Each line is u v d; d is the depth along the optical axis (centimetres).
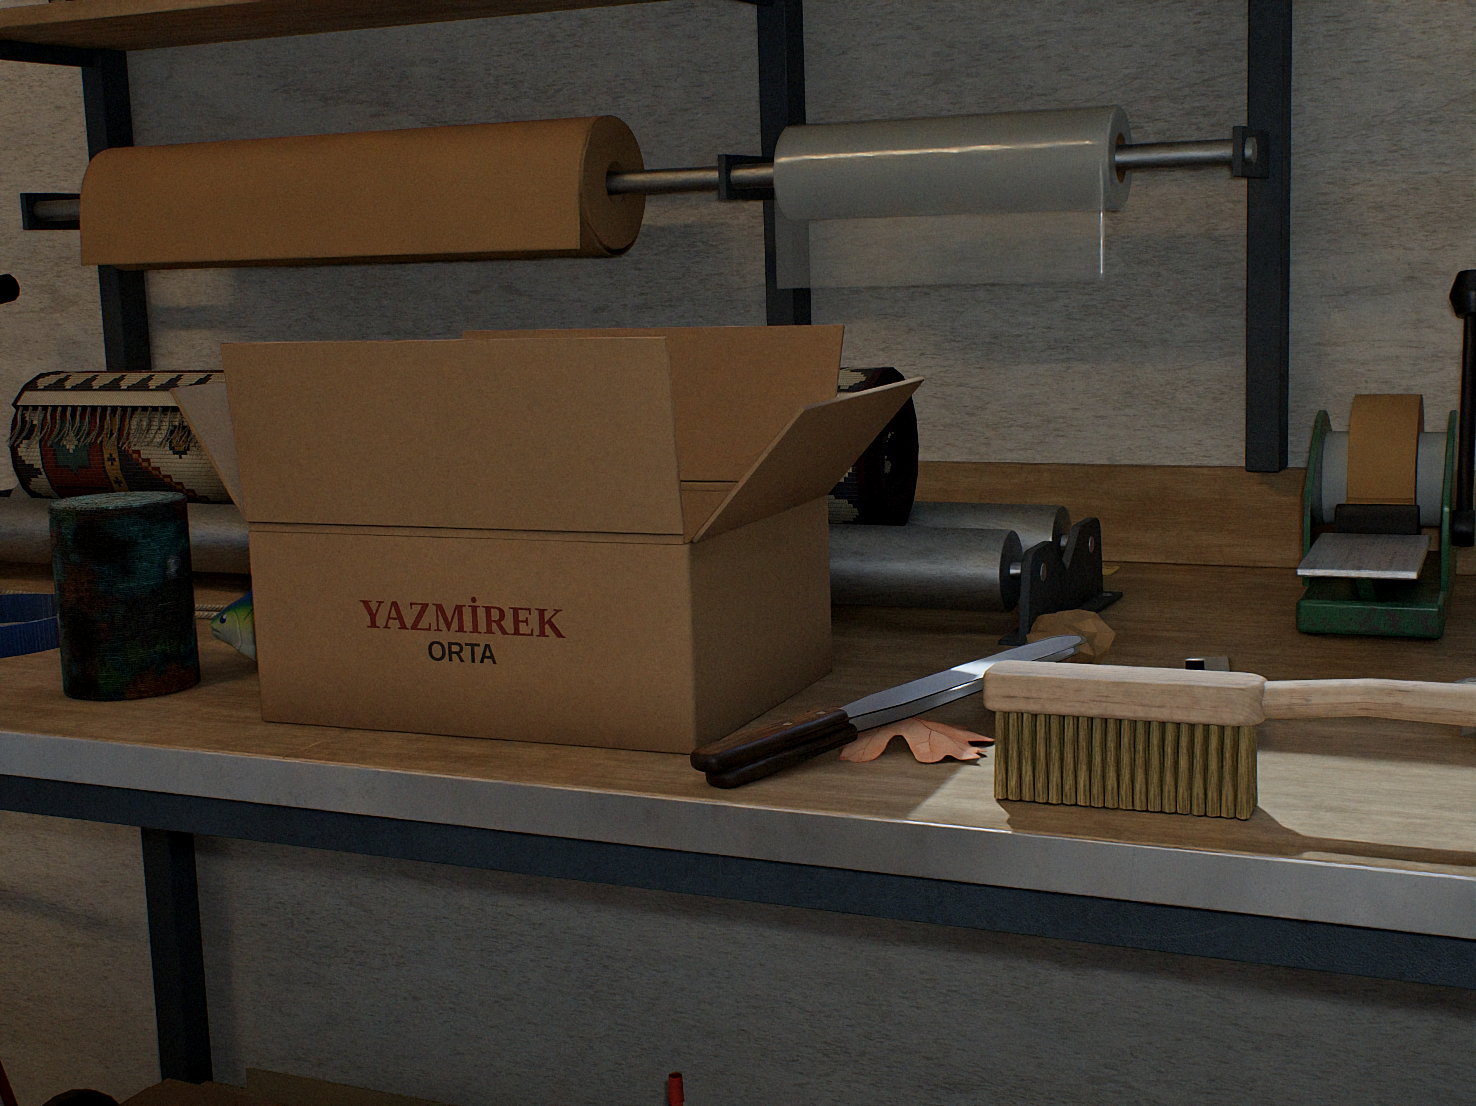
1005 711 106.1
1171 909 103.7
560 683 121.5
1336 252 172.0
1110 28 177.3
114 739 127.7
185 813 131.9
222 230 195.8
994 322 186.1
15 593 183.7
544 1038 221.3
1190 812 103.7
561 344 116.0
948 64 184.1
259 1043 239.5
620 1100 218.2
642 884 117.4
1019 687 105.3
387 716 127.0
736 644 123.8
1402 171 168.7
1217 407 178.5
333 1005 233.6
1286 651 141.9
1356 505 149.9
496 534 121.7
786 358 141.7
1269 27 166.7
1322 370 174.0
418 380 120.5
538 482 119.2
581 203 179.2
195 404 131.5
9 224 236.1
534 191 180.4
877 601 153.3
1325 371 173.9
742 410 142.0
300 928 233.9
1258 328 170.9
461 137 185.4
